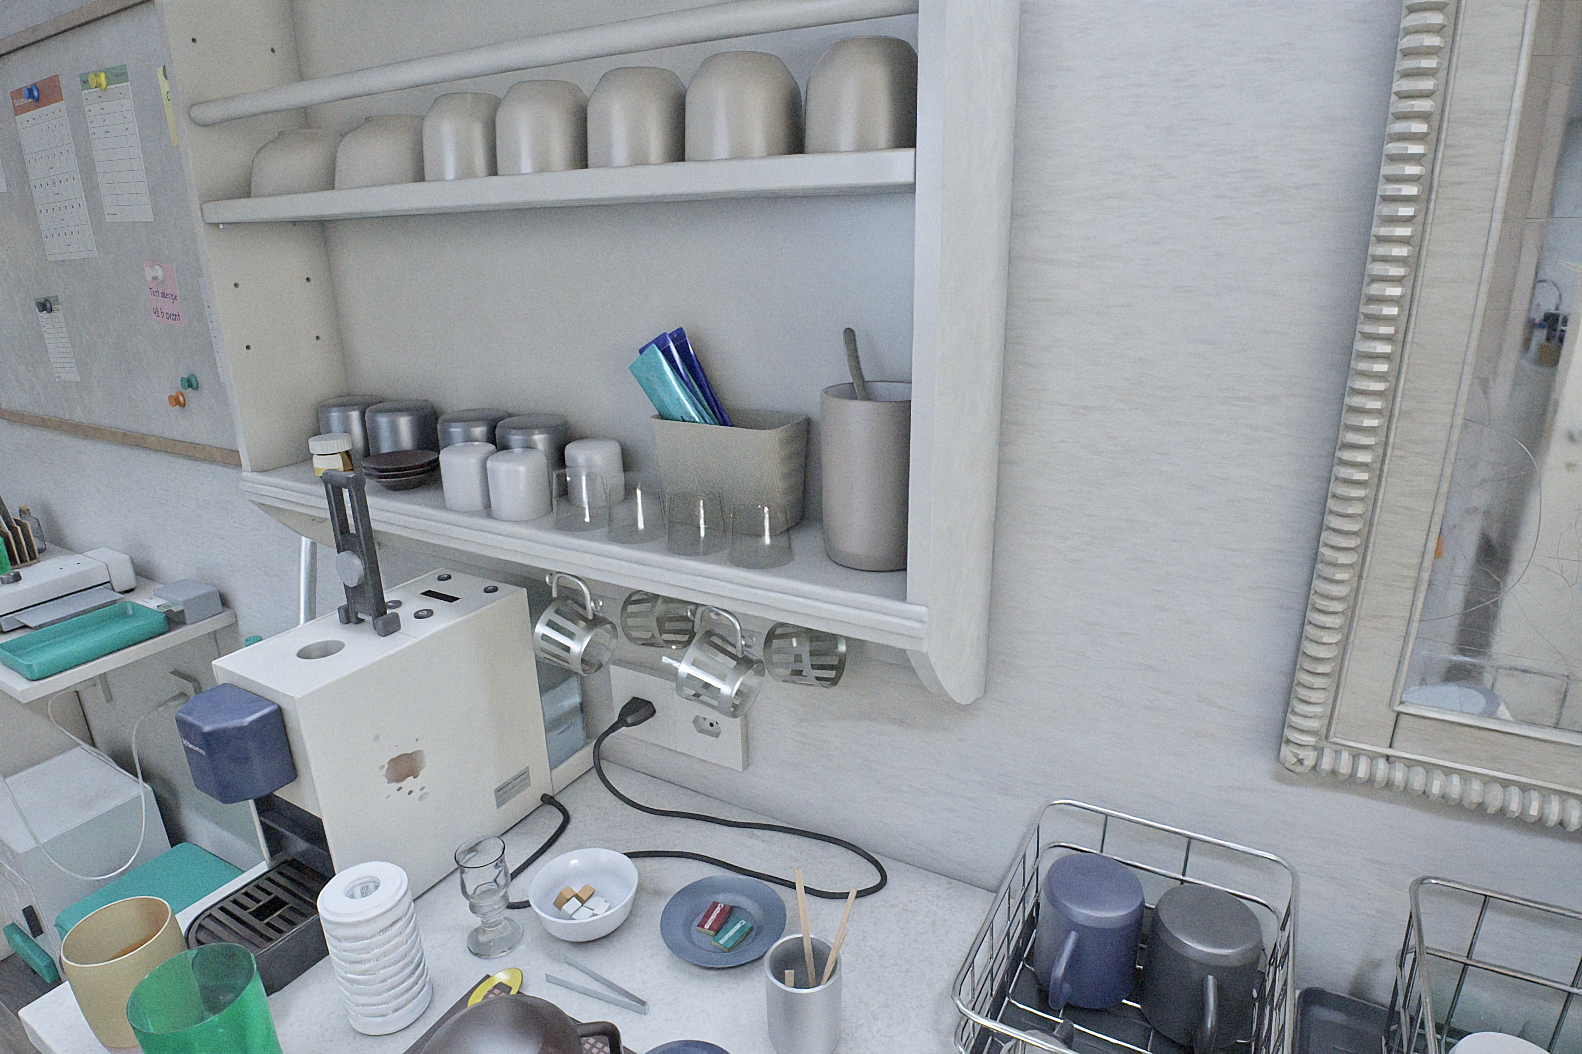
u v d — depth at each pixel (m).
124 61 1.154
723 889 0.843
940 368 0.575
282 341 1.028
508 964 0.772
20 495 1.808
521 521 0.832
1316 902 0.699
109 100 1.198
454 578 0.950
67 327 1.453
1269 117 0.565
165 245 1.226
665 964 0.772
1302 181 0.566
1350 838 0.671
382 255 1.011
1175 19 0.574
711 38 0.596
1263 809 0.699
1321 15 0.534
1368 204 0.552
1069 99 0.621
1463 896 0.641
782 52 0.708
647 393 0.805
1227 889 0.699
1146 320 0.639
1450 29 0.491
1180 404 0.644
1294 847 0.695
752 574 0.691
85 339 1.430
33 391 1.597
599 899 0.827
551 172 0.680
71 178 1.310
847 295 0.743
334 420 1.017
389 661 0.782
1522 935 0.627
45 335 1.504
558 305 0.901
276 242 1.003
